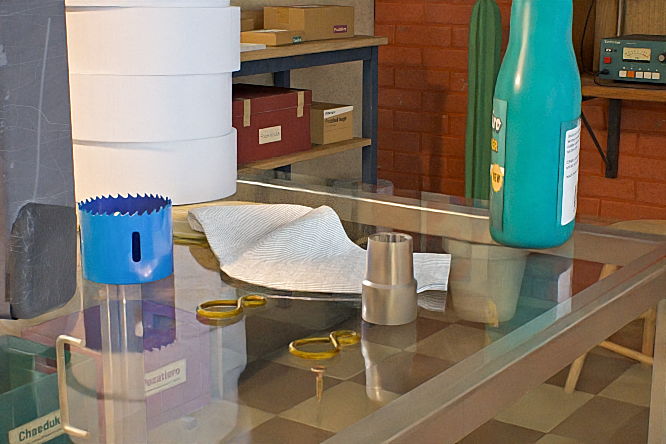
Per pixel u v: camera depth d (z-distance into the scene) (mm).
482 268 3529
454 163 3931
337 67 3870
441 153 3954
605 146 3597
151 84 846
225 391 3035
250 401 2967
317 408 2923
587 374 3158
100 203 717
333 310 3720
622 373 3167
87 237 681
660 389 832
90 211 675
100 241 675
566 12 748
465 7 3793
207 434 2765
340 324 3581
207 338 2899
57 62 229
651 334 3136
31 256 222
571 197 764
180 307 3000
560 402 2962
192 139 870
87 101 852
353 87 3965
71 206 238
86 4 837
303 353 555
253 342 3415
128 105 847
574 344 633
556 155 740
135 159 859
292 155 3126
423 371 3180
